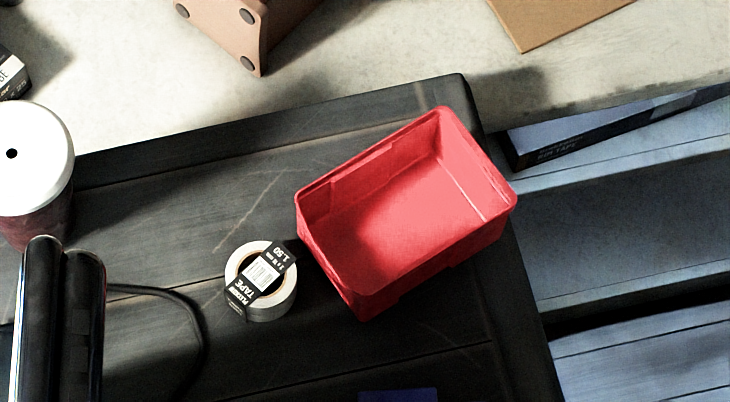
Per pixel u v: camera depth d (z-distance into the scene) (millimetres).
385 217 1305
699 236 2108
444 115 1255
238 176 1330
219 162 1335
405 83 1351
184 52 1442
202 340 1279
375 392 1214
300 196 1247
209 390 1271
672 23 1420
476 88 1412
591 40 1420
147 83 1435
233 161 1335
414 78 1419
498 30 1429
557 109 1407
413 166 1318
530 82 1410
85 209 1330
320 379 1272
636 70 1407
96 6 1464
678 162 1685
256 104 1421
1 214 1196
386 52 1429
